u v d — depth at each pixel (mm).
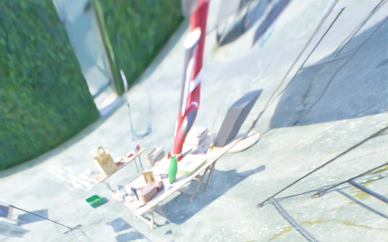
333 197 1623
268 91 2797
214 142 1468
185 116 1238
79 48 4117
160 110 3807
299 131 2199
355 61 2479
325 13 1709
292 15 3414
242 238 1583
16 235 1199
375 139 1856
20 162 4315
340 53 2634
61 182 3493
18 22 3503
